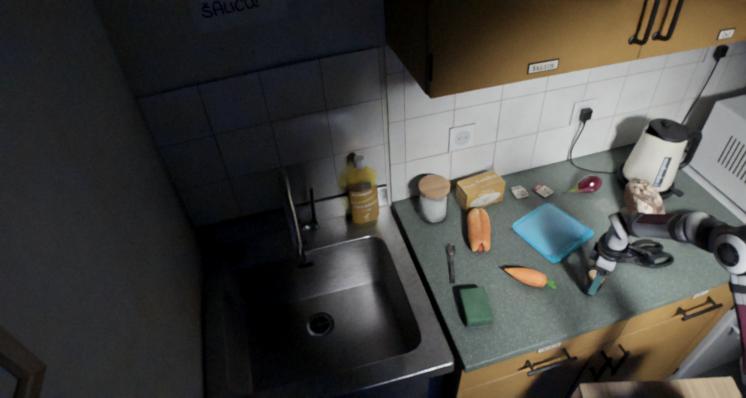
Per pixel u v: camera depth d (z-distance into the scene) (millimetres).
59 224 597
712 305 1277
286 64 1085
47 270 542
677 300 1115
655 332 1304
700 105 1518
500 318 1120
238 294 1388
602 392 1006
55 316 535
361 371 1056
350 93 1171
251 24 1004
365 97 1189
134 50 975
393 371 1048
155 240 991
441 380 1145
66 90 700
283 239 1392
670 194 1354
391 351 1313
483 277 1217
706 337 1497
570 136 1461
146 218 964
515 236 1310
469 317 1094
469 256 1275
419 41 860
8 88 535
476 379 1149
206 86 1064
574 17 834
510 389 1284
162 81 1039
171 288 1023
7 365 405
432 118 1284
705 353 1551
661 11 868
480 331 1100
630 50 916
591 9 830
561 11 819
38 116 597
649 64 1336
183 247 1205
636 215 883
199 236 1357
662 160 1269
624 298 1117
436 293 1196
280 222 1397
